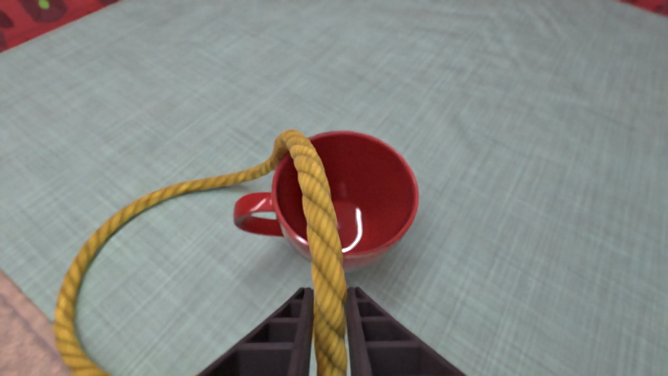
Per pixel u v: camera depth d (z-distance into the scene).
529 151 0.352
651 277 0.279
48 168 0.302
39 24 0.405
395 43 0.451
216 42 0.427
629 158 0.355
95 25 0.431
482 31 0.482
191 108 0.357
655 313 0.261
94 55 0.397
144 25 0.438
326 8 0.491
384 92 0.392
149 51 0.408
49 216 0.276
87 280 0.249
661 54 0.477
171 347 0.227
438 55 0.441
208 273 0.257
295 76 0.398
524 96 0.404
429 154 0.341
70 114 0.341
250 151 0.328
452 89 0.403
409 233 0.288
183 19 0.451
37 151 0.312
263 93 0.377
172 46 0.416
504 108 0.389
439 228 0.292
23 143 0.317
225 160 0.320
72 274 0.240
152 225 0.277
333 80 0.398
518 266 0.277
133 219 0.279
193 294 0.248
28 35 0.401
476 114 0.380
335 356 0.099
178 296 0.246
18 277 0.247
